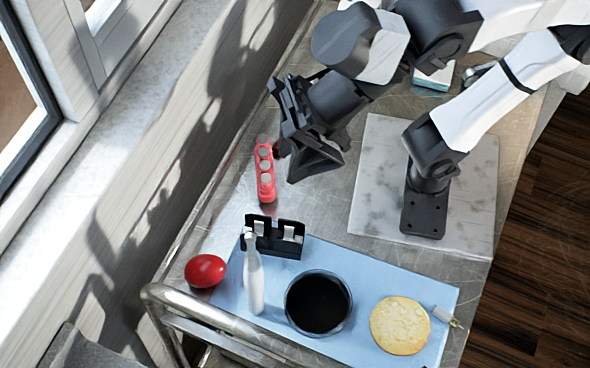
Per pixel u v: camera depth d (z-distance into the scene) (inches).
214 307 34.95
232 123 49.61
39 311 32.13
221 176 52.08
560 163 84.62
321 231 41.57
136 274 42.62
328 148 31.27
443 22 27.18
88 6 29.87
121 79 34.50
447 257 41.09
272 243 39.99
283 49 55.04
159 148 38.41
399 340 38.02
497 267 77.56
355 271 40.36
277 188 42.87
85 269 35.20
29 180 30.71
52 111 31.64
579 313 75.32
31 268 29.83
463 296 39.94
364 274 40.30
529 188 82.72
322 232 41.54
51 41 27.66
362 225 41.44
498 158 44.21
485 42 29.23
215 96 43.95
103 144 33.01
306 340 38.25
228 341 38.96
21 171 30.67
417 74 46.39
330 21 27.04
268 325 38.58
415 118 45.88
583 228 80.40
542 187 82.86
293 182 33.27
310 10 47.00
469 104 36.33
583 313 75.34
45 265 29.92
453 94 46.98
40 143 31.34
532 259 78.21
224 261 40.37
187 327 39.25
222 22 37.80
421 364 37.87
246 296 36.76
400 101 46.50
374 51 26.97
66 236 30.62
